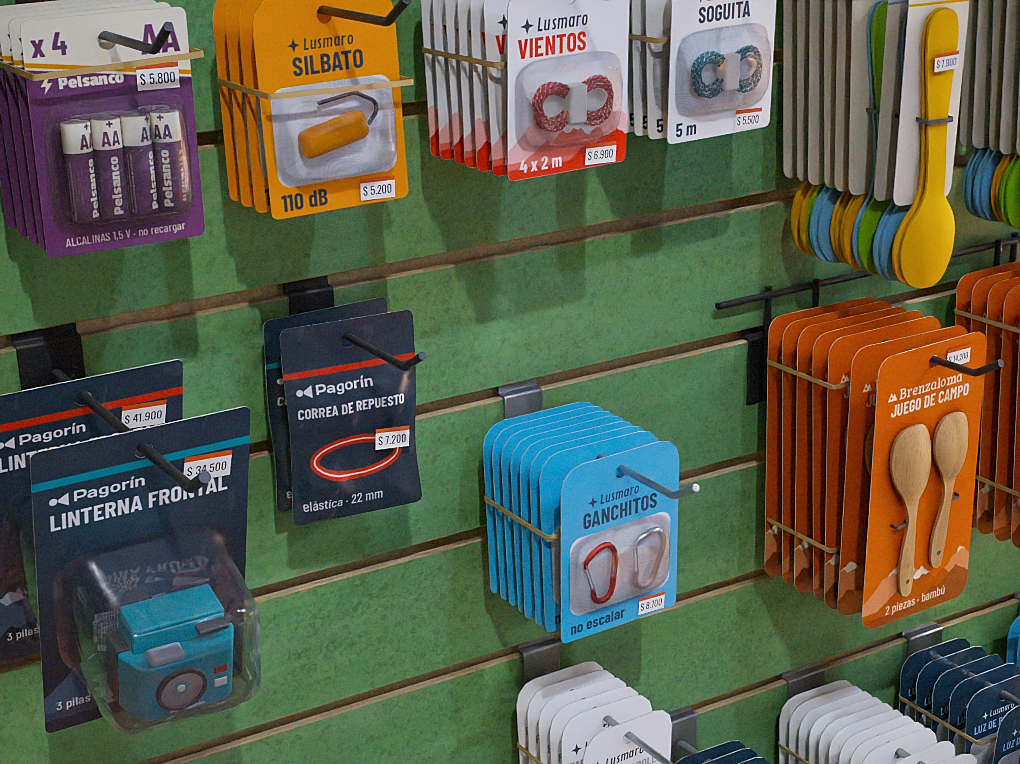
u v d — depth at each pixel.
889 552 1.227
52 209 0.883
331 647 1.184
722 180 1.234
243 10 0.931
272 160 0.940
